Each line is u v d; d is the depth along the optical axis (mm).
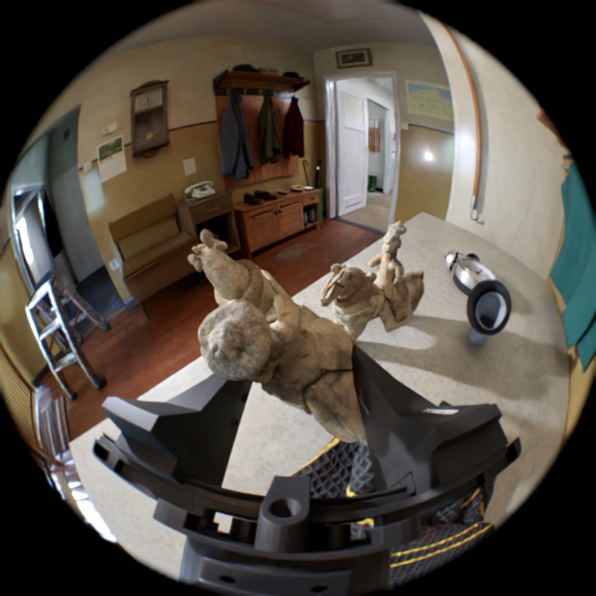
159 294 1660
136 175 1104
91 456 96
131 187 1124
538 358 159
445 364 215
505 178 373
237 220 1801
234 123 1283
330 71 1381
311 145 2164
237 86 1159
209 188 1460
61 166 966
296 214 2117
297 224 2180
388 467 54
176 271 1411
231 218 1592
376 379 78
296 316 84
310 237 2314
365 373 87
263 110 1392
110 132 689
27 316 528
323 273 1759
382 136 3439
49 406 503
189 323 1376
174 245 1314
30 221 740
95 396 813
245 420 188
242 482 133
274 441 170
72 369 919
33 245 981
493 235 542
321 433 175
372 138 3637
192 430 54
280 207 2037
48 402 530
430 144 1315
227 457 74
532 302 267
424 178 1584
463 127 394
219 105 1200
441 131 1135
